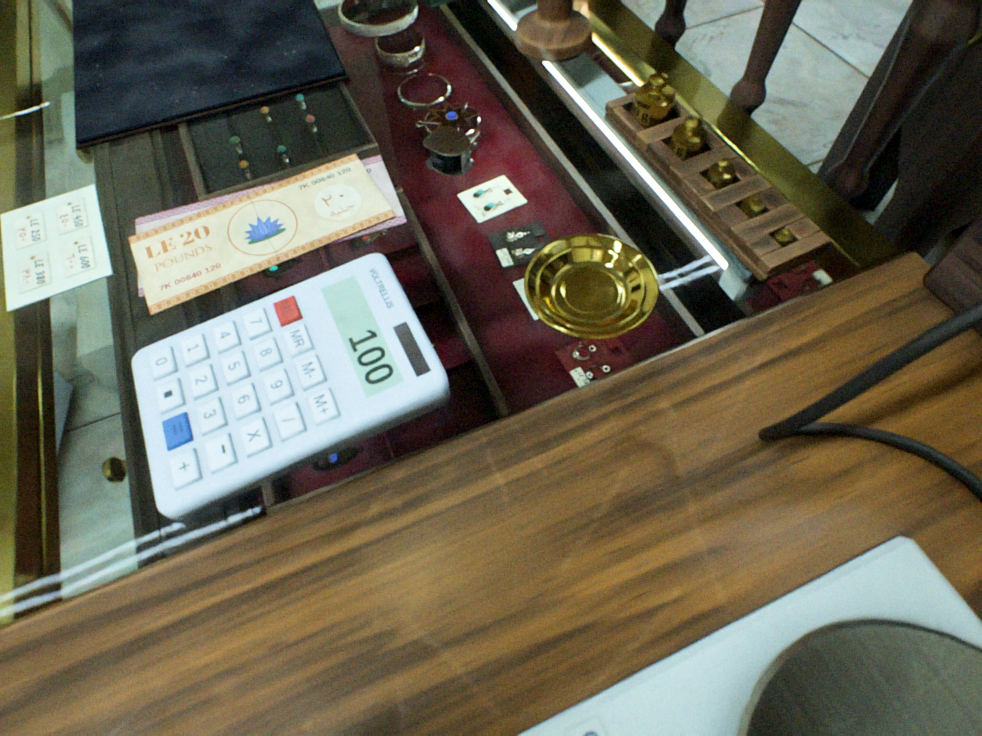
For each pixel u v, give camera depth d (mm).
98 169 638
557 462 279
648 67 462
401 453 478
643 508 266
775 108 1105
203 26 492
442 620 244
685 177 359
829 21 1253
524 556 257
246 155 669
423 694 230
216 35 483
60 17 707
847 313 319
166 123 428
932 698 180
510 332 547
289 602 250
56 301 1547
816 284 399
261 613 248
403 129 713
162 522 427
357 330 302
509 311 560
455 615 245
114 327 522
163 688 235
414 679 233
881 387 294
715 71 1174
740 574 249
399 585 252
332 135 682
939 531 256
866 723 177
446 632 242
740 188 352
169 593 254
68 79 1797
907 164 634
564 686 230
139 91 445
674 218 527
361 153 650
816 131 1065
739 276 382
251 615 248
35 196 439
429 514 268
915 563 211
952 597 205
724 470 274
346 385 286
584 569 253
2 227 379
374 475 280
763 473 273
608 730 188
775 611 205
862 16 1258
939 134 588
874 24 1240
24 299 345
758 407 291
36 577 282
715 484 271
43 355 364
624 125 392
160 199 612
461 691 230
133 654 242
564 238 341
